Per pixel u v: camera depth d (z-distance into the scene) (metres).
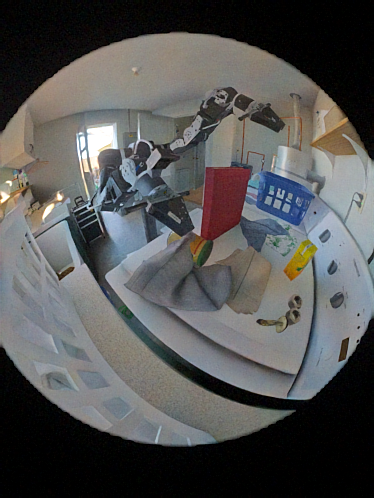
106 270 1.414
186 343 0.185
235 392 0.353
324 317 0.120
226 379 0.118
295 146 0.832
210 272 0.278
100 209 0.379
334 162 0.316
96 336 0.177
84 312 0.214
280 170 1.102
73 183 1.754
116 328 0.201
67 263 0.742
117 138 1.961
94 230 1.700
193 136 0.343
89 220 1.574
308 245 0.197
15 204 0.498
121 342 0.178
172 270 0.255
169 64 0.407
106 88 0.646
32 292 0.075
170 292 0.231
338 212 0.346
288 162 0.941
